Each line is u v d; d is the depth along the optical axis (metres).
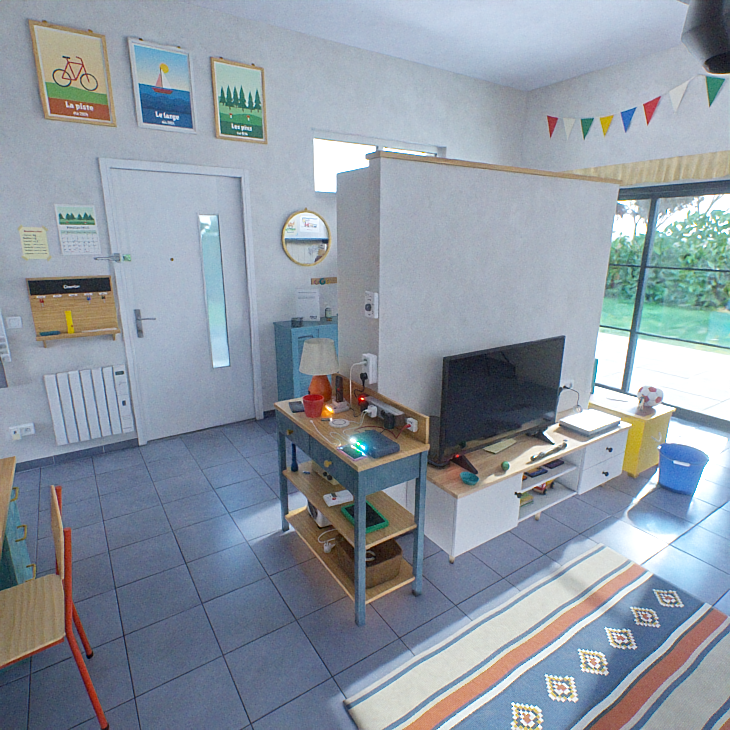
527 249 2.719
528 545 2.605
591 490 3.171
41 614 1.557
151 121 3.353
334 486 2.448
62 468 3.448
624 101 4.457
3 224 3.037
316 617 2.109
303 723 1.650
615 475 3.123
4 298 3.127
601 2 3.294
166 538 2.655
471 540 2.386
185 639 1.992
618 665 1.873
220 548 2.572
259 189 3.897
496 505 2.438
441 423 2.356
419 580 2.212
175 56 3.343
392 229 2.165
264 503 3.005
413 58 4.342
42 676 1.823
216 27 3.453
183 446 3.813
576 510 2.939
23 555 2.016
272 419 4.379
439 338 2.491
